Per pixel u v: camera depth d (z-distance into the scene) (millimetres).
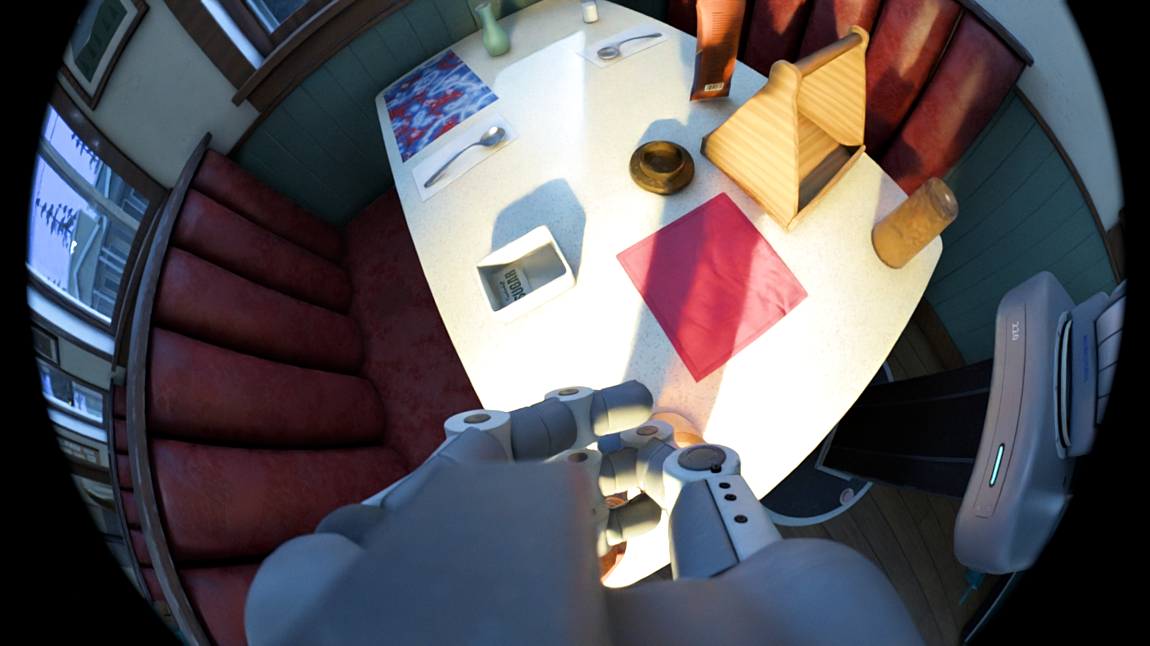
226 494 178
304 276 653
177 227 307
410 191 517
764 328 318
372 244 877
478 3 739
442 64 715
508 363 359
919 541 407
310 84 614
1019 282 307
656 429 131
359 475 443
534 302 362
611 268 386
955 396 242
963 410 210
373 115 815
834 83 333
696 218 392
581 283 385
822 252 338
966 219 481
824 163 381
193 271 315
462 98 610
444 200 489
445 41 779
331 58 605
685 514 69
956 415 221
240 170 544
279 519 235
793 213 328
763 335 316
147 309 184
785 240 356
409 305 757
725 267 357
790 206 326
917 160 503
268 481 264
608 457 118
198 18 239
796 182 301
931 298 714
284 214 675
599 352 346
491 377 355
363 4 547
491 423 91
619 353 342
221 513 150
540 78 585
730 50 376
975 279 494
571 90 548
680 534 63
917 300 275
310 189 832
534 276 395
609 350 345
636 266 380
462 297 407
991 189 357
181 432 172
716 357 317
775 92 251
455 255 438
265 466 280
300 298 640
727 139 362
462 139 544
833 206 359
